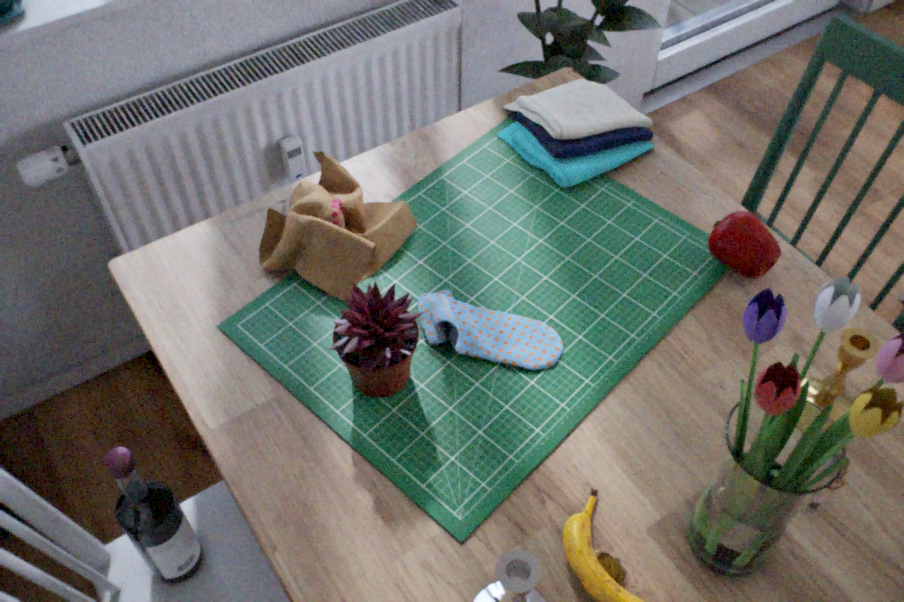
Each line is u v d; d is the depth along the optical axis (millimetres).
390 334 999
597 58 1926
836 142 2532
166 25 1547
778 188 2408
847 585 943
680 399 1095
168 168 1605
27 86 1476
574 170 1325
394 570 953
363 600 932
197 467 1858
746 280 1221
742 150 2509
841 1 3002
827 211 2351
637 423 1072
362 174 1359
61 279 1785
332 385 1104
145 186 1599
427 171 1363
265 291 1202
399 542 974
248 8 1617
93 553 1215
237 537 1278
